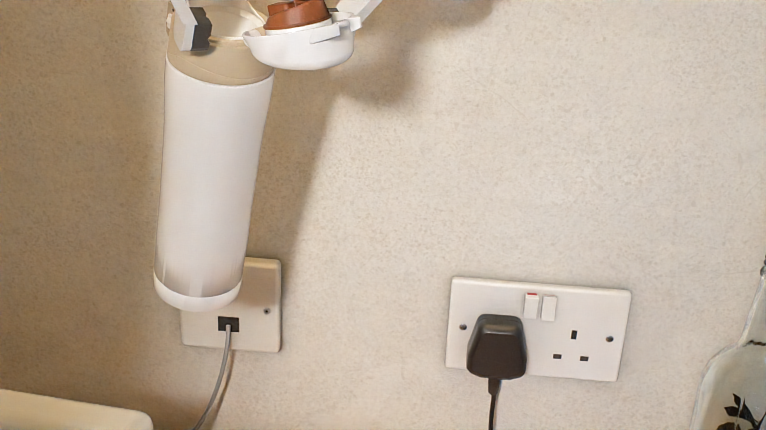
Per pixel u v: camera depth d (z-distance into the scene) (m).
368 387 0.808
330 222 0.748
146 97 0.719
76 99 0.724
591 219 0.727
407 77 0.694
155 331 0.804
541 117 0.697
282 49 0.465
